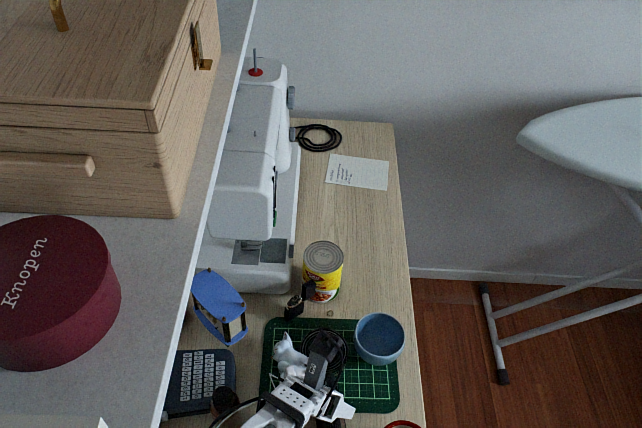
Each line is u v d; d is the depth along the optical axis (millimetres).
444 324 1857
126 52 434
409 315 992
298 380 730
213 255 964
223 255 965
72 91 394
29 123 405
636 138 1179
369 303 1005
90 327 385
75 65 417
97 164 437
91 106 394
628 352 1824
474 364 1759
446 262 1929
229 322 837
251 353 920
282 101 1007
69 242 401
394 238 1119
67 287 374
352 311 991
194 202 507
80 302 366
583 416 1659
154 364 393
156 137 416
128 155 430
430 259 1917
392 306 1003
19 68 410
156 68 421
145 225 484
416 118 1440
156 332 411
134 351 399
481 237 1817
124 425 362
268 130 884
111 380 383
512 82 1348
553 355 1799
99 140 418
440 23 1232
